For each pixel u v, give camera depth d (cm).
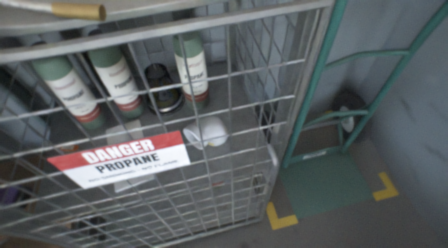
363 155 124.9
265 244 104.1
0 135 97.8
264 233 106.5
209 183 67.7
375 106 94.6
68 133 77.7
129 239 101.0
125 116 79.9
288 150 108.0
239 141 74.2
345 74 118.3
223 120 78.5
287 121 47.5
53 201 65.9
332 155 124.9
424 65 91.9
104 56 60.6
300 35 34.6
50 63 58.1
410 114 101.9
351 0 86.4
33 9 24.5
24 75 79.8
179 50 62.4
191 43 61.3
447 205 97.0
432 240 103.6
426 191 103.0
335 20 58.4
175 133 41.5
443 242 103.4
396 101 107.6
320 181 117.6
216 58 92.5
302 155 118.7
